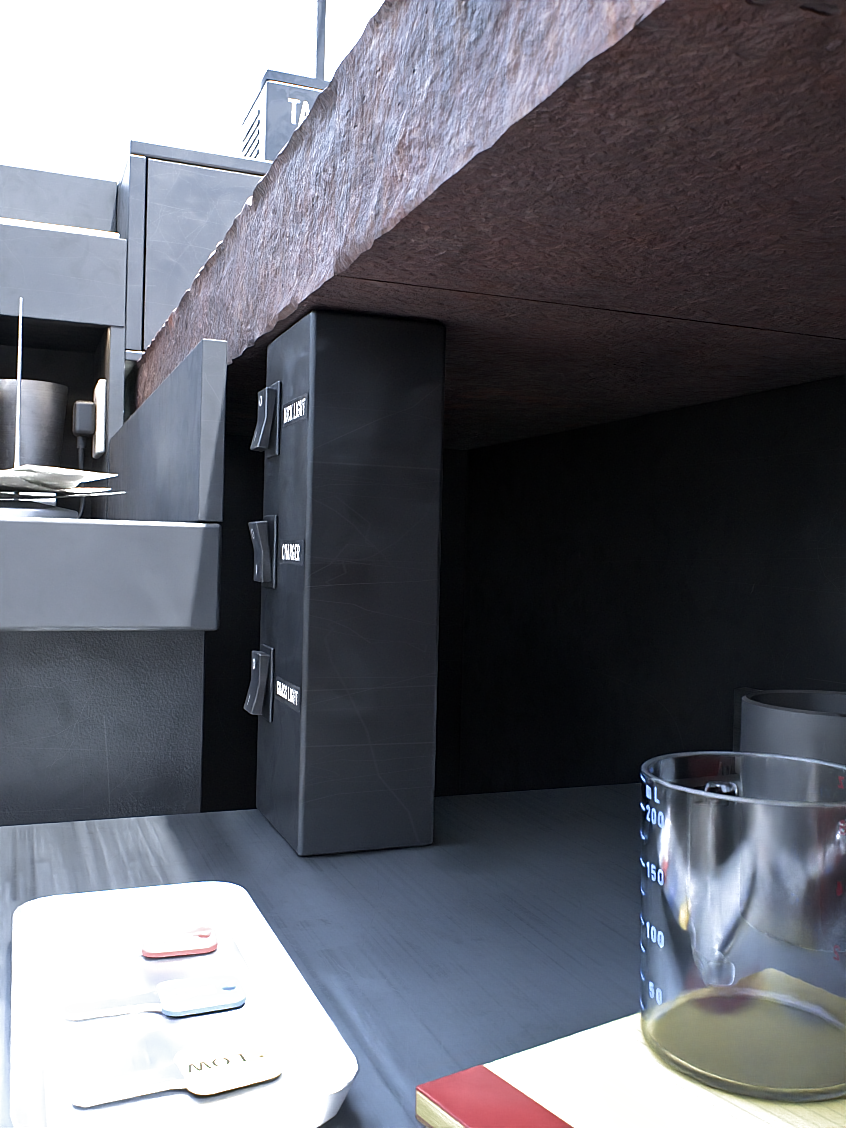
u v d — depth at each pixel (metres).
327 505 0.493
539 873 0.478
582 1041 0.298
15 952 0.338
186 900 0.406
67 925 0.387
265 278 0.562
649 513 0.827
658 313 0.492
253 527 0.548
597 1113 0.259
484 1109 0.259
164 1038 0.303
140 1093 0.270
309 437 0.490
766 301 0.463
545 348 0.583
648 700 0.822
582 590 0.922
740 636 0.720
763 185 0.319
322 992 0.344
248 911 0.390
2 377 1.347
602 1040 0.299
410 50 0.354
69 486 0.701
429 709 0.514
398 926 0.406
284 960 0.340
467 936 0.398
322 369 0.491
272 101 1.234
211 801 1.065
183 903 0.405
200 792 0.624
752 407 0.713
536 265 0.415
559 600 0.960
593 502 0.907
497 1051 0.307
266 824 0.550
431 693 0.514
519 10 0.279
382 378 0.502
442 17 0.327
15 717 0.585
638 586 0.839
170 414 0.688
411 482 0.508
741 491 0.722
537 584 1.001
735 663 0.724
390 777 0.507
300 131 0.492
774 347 0.564
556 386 0.714
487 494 1.113
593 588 0.904
